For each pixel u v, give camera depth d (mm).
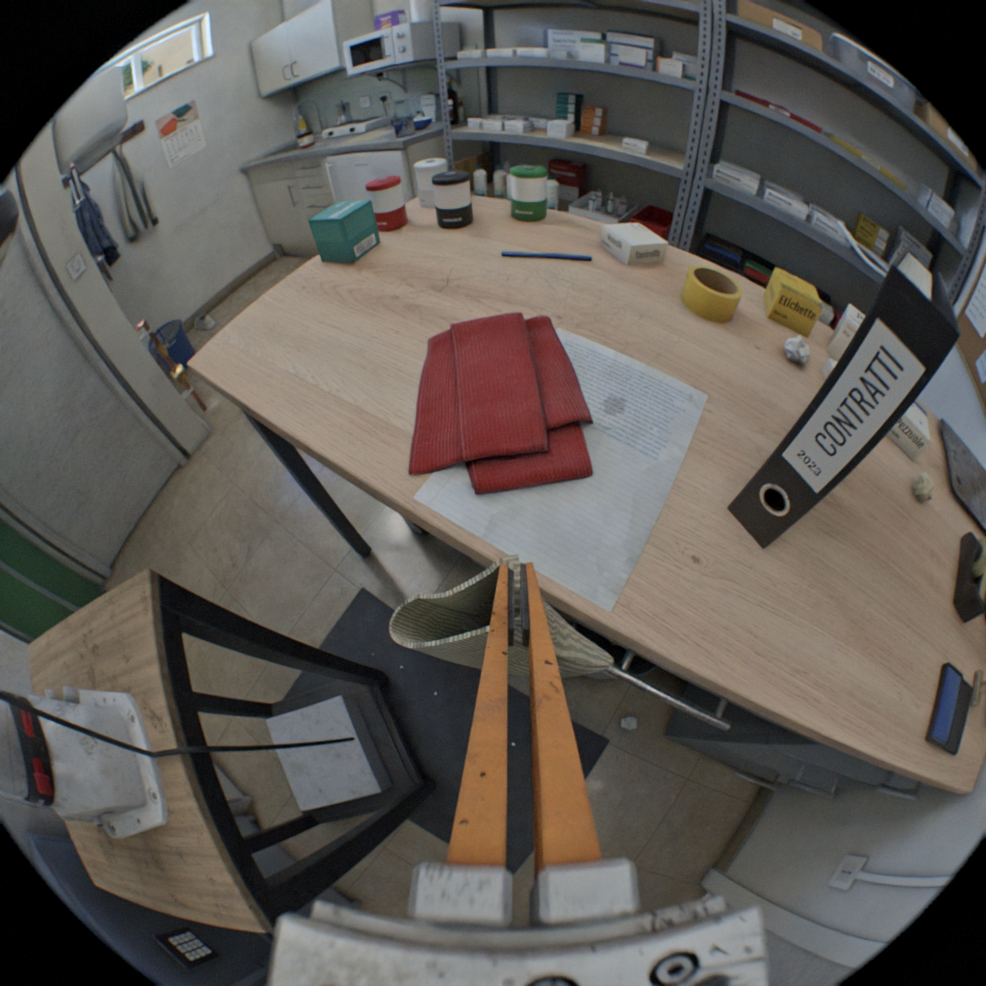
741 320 527
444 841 895
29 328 526
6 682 264
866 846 308
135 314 1656
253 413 481
